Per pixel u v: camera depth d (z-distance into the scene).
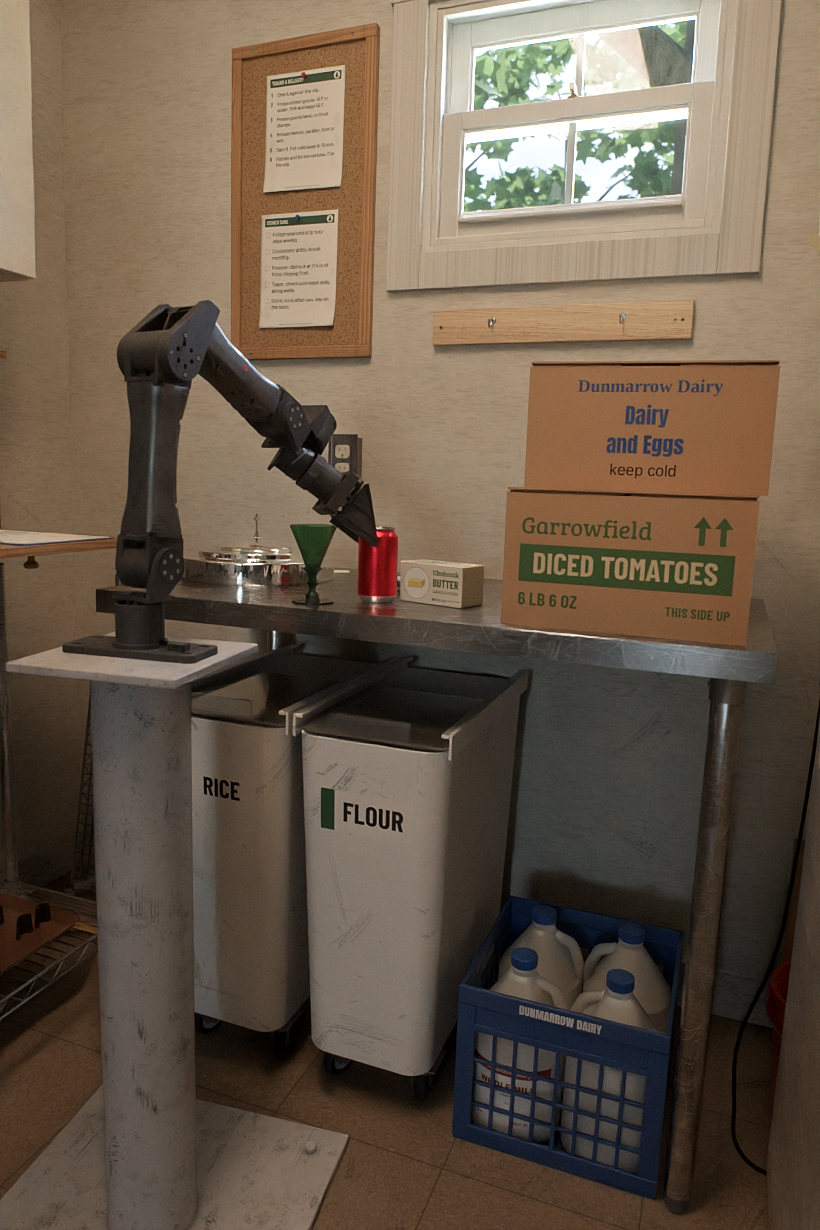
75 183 2.057
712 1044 1.651
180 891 1.107
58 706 2.209
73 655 1.056
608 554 1.159
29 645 2.097
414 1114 1.444
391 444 1.849
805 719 1.616
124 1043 1.107
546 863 1.848
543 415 1.198
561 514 1.175
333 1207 1.252
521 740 1.831
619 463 1.176
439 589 1.373
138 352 1.037
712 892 1.167
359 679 1.639
